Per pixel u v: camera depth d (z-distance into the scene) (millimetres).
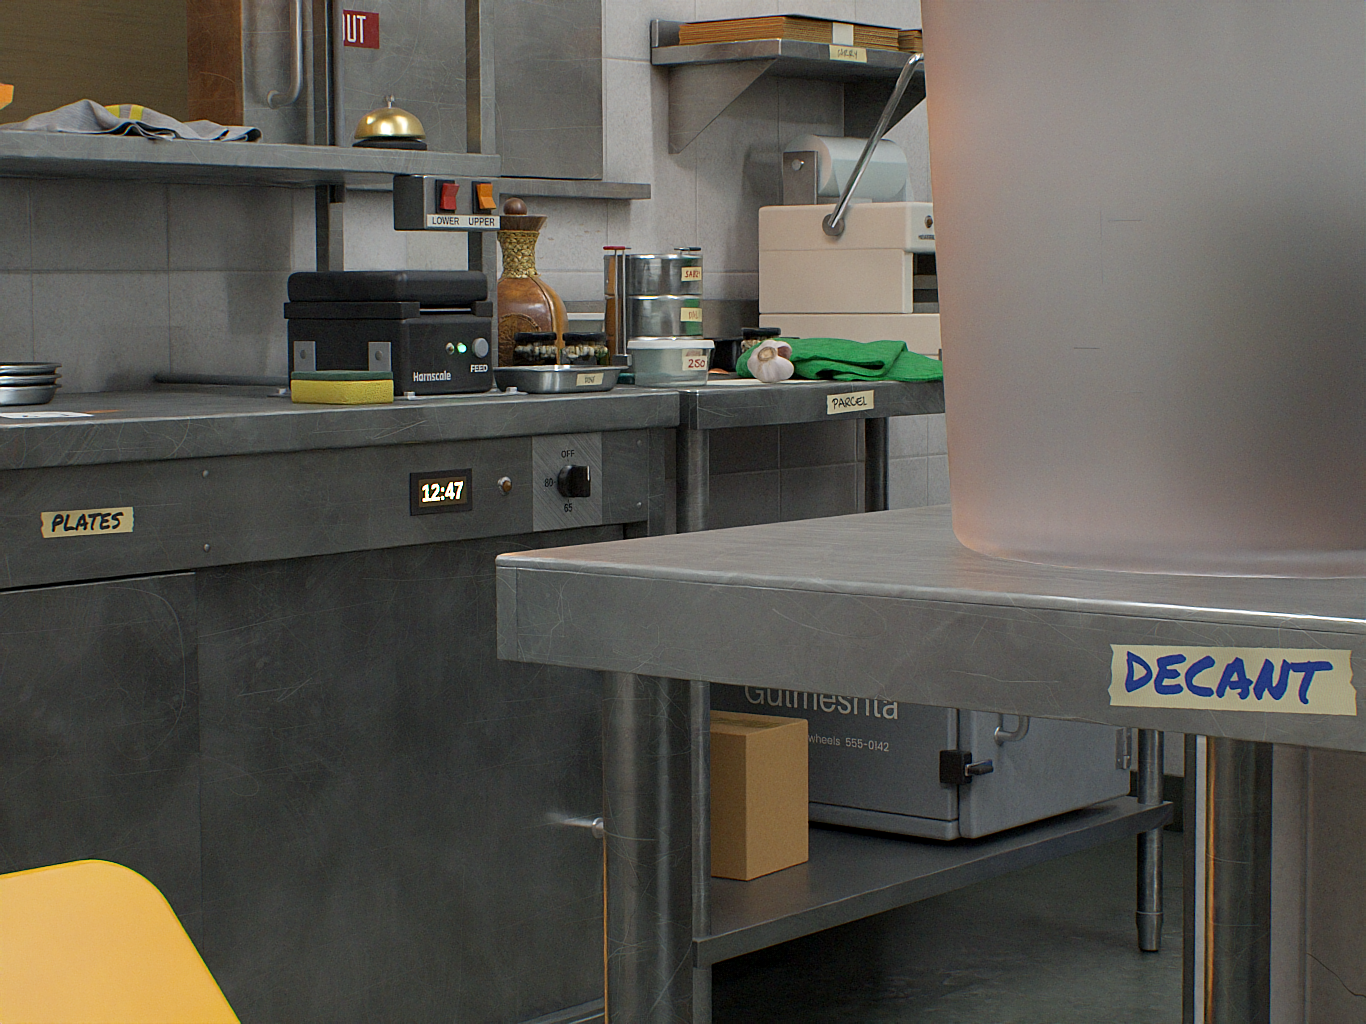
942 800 3711
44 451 2424
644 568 1114
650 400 3060
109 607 2522
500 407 2873
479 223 3172
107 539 2507
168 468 2559
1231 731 950
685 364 3208
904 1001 3784
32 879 2202
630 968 1169
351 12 3454
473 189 3160
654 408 3066
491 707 2962
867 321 3935
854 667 1051
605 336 3324
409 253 3602
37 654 2461
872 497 4313
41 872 2212
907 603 1033
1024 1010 3732
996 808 3740
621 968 1171
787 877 3549
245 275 3386
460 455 2859
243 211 3379
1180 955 4035
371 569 2814
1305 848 1631
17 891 2185
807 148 4046
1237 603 965
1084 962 3997
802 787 3624
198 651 2641
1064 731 3867
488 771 2963
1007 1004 3764
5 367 2750
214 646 2657
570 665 1143
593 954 3110
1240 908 1581
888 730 3760
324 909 2785
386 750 2843
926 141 4506
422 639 2876
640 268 3406
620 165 3919
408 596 2857
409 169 3112
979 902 4394
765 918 3317
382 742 2838
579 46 3787
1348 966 1618
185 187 3307
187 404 2797
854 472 4392
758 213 4170
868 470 4314
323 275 2955
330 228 3384
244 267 3384
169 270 3293
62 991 2133
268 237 3412
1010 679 1006
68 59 4952
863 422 4405
